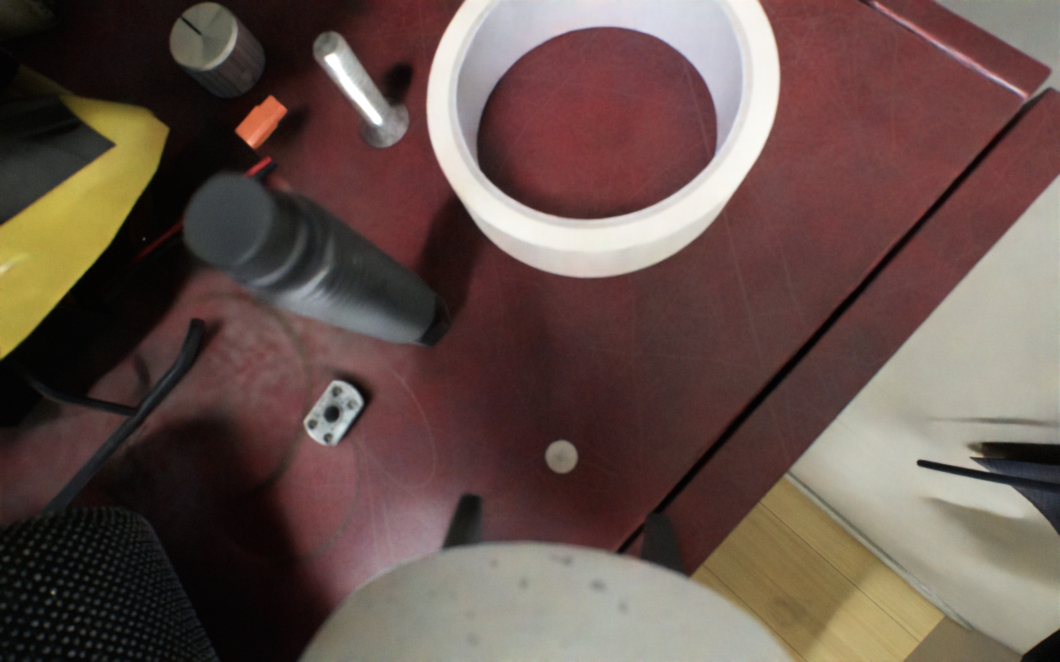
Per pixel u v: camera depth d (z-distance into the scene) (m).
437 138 0.127
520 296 0.144
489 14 0.130
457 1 0.159
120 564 0.113
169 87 0.173
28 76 0.143
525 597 0.054
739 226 0.136
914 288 0.130
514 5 0.134
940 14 0.135
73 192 0.114
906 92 0.134
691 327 0.135
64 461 0.161
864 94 0.136
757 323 0.132
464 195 0.124
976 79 0.131
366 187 0.156
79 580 0.103
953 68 0.133
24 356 0.139
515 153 0.150
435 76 0.130
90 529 0.112
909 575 0.919
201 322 0.149
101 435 0.160
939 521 0.555
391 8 0.163
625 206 0.142
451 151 0.126
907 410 0.392
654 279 0.138
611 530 0.132
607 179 0.144
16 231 0.108
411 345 0.147
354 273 0.084
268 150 0.164
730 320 0.134
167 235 0.154
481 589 0.056
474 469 0.139
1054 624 0.552
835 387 0.130
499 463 0.139
